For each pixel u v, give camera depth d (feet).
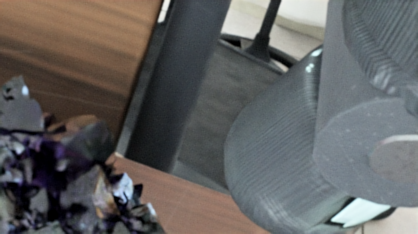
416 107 0.325
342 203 0.393
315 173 0.382
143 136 1.179
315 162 0.378
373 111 0.333
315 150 0.360
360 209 0.399
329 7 0.393
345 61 0.353
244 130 0.415
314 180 0.385
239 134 0.418
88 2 1.154
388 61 0.322
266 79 6.191
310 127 0.375
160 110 1.164
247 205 0.420
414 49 0.306
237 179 0.418
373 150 0.351
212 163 4.876
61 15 1.163
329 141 0.353
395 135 0.343
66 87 1.187
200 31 1.132
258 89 5.989
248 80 6.074
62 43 1.173
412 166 0.356
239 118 0.427
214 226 0.896
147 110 1.174
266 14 7.697
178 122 1.174
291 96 0.386
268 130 0.396
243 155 0.412
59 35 1.170
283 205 0.404
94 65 1.175
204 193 0.947
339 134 0.348
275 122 0.392
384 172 0.362
